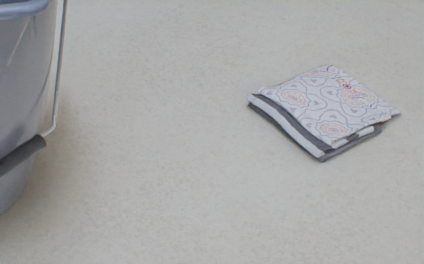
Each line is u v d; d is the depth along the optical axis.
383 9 1.053
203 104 0.858
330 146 0.803
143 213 0.725
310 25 1.004
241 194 0.756
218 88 0.883
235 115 0.849
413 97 0.905
